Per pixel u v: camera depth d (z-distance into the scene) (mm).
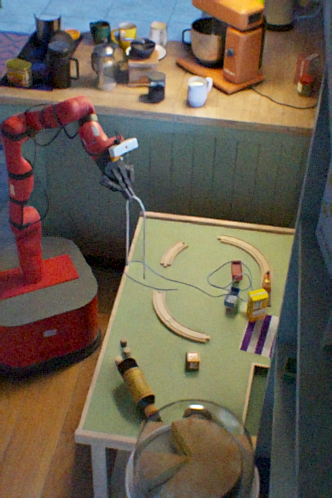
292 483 1138
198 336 2327
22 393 2836
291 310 1307
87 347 2961
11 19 5543
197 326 2377
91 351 2986
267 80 2972
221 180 2932
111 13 5699
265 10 3324
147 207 3077
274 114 2761
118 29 3101
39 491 2516
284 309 1308
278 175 2877
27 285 2858
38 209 3173
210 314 2421
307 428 857
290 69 3056
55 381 2887
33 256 2778
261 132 2757
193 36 2895
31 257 2777
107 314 3181
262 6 2721
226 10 2732
